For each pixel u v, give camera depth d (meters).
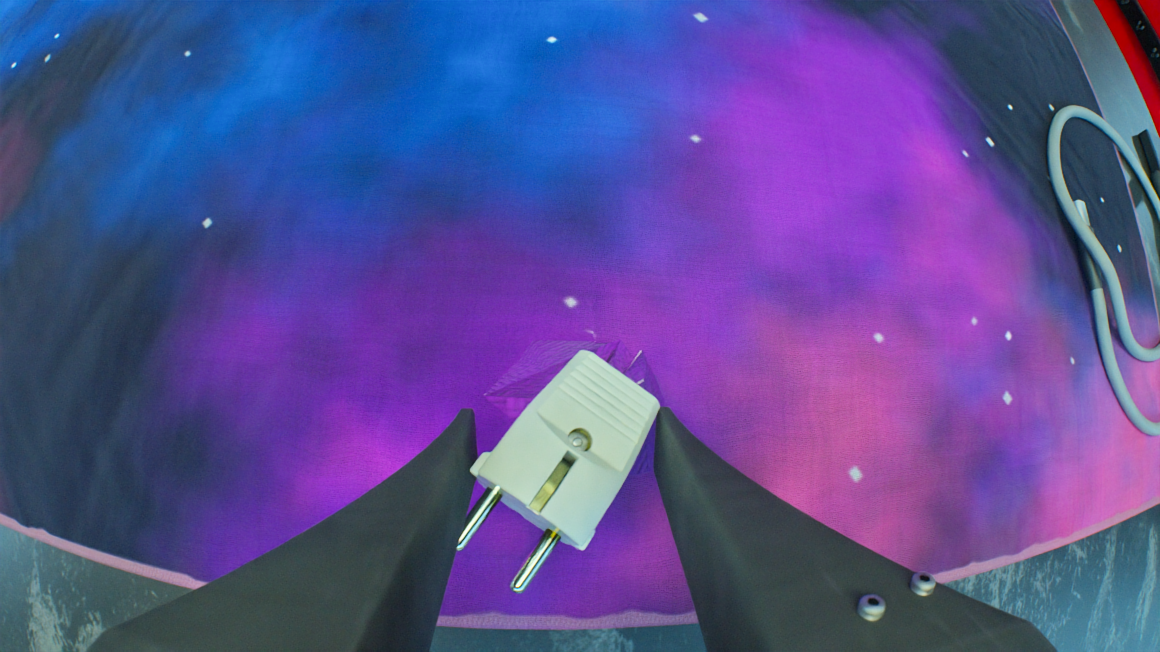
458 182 0.172
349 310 0.159
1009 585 0.157
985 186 0.196
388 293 0.161
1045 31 0.240
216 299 0.156
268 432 0.148
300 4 0.185
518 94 0.182
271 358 0.153
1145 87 0.539
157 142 0.166
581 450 0.130
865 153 0.191
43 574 0.125
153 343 0.150
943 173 0.194
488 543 0.148
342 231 0.165
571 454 0.122
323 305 0.159
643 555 0.150
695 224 0.176
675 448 0.116
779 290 0.173
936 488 0.163
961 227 0.189
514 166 0.175
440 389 0.156
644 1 0.198
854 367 0.170
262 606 0.057
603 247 0.169
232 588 0.059
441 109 0.178
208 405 0.148
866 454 0.163
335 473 0.148
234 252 0.160
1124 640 0.153
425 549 0.084
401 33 0.184
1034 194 0.200
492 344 0.158
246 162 0.167
